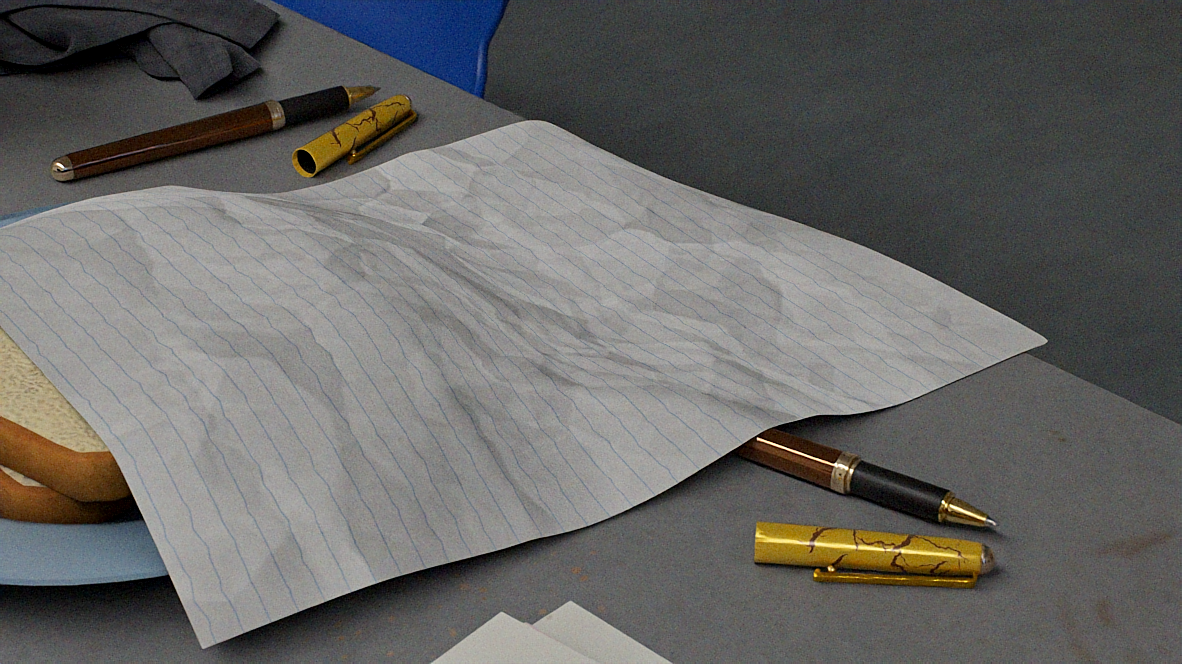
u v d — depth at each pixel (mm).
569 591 527
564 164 728
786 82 2548
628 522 552
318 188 712
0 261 598
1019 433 588
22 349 557
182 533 507
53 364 551
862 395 603
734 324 637
